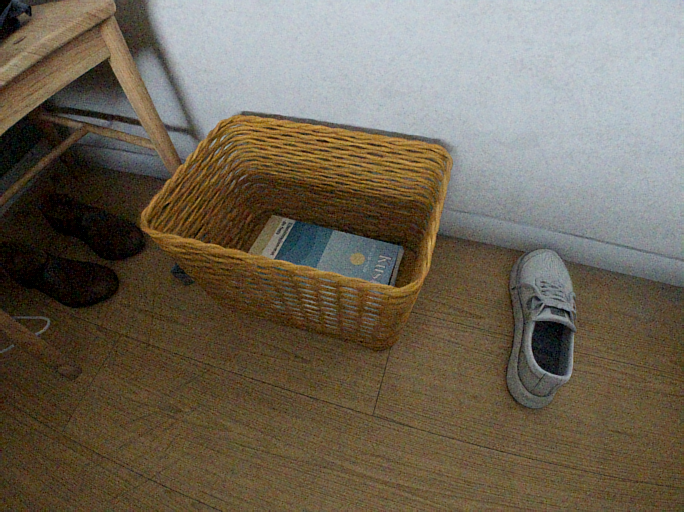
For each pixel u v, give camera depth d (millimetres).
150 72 647
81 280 677
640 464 503
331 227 791
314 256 713
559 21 410
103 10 436
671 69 403
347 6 471
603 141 512
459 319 657
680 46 377
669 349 607
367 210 709
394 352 625
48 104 793
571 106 488
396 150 595
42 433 547
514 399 573
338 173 664
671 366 589
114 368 616
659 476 490
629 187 555
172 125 744
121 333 655
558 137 531
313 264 702
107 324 667
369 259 706
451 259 734
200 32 557
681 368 585
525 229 694
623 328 635
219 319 669
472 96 523
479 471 515
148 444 543
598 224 632
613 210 599
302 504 497
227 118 689
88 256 763
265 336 648
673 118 449
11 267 716
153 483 511
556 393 575
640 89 437
